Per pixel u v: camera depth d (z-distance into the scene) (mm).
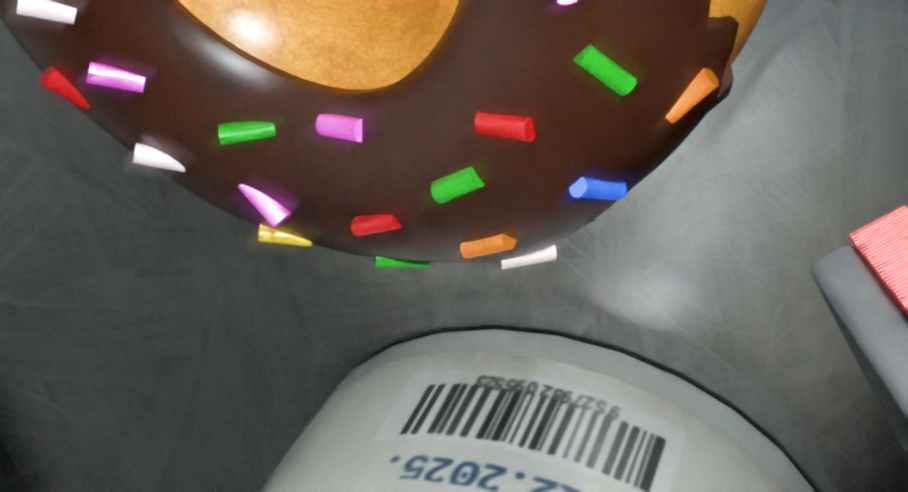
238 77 283
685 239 328
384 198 279
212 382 383
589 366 344
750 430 348
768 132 310
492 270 345
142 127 289
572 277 340
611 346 348
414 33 275
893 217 100
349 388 359
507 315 350
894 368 88
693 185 321
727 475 339
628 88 256
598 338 347
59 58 285
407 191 276
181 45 282
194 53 283
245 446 392
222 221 356
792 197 317
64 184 361
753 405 347
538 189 267
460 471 329
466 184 268
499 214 271
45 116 352
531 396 339
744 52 302
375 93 277
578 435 334
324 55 284
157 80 284
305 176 285
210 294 368
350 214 285
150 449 401
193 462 400
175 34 282
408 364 352
